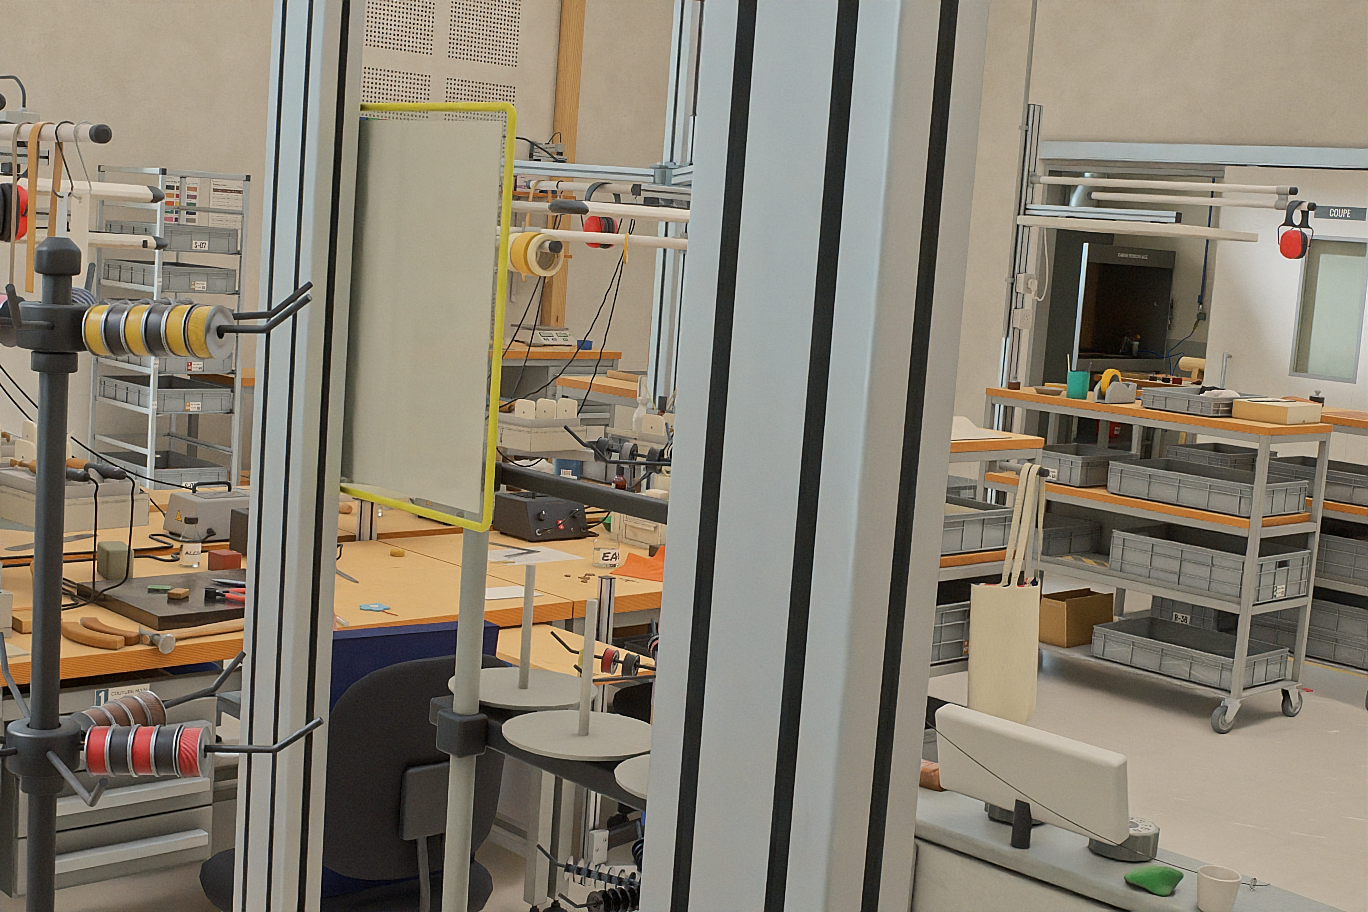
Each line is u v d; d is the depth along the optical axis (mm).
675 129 5391
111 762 886
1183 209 14094
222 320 844
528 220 5868
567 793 4182
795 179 524
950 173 517
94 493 3633
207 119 9191
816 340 523
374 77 9837
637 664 1813
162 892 4181
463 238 1391
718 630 553
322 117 1441
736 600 547
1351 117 8392
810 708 526
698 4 5316
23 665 3217
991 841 1527
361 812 2880
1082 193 13857
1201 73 8954
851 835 527
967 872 1538
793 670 540
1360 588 6837
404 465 1457
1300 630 6577
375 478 1487
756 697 542
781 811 545
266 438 1509
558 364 9987
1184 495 6462
